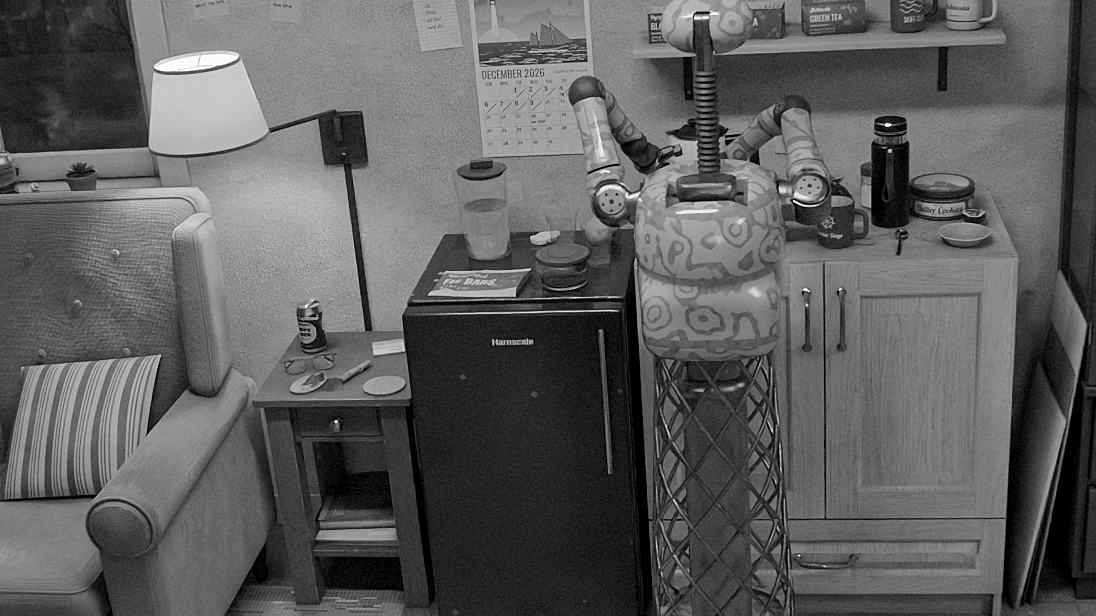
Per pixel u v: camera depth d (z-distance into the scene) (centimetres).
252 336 396.2
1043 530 346.9
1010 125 348.9
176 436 326.4
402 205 376.5
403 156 371.5
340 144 370.1
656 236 270.7
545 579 349.5
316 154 374.2
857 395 329.7
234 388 355.1
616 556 344.6
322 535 375.3
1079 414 335.9
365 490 388.8
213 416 340.9
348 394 353.1
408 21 358.2
